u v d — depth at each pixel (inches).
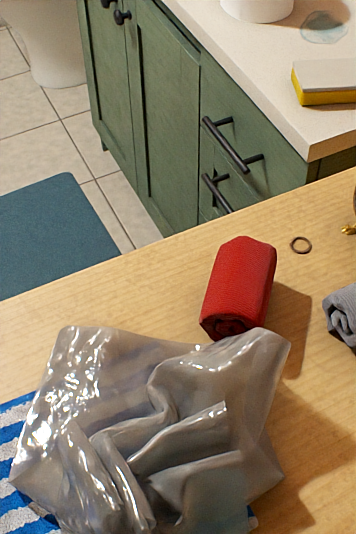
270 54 38.39
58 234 74.20
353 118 34.98
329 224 27.25
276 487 20.85
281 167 38.99
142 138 62.43
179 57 46.89
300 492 20.73
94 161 81.20
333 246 26.56
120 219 75.60
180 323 24.53
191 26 41.45
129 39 55.30
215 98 43.89
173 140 55.64
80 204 76.81
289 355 23.68
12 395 22.87
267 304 23.15
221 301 22.55
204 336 24.19
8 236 74.14
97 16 62.30
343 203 27.92
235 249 23.84
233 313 22.28
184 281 25.65
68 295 25.33
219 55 39.40
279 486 20.86
